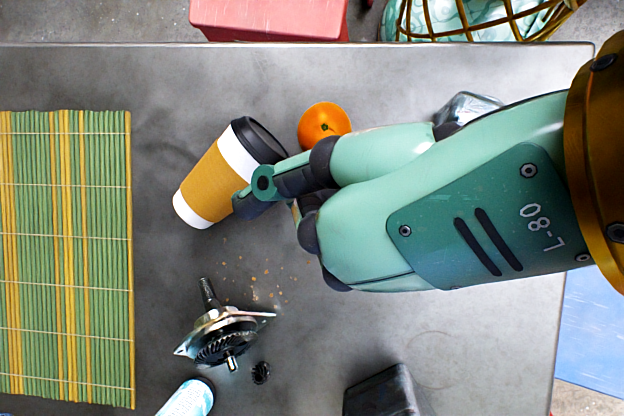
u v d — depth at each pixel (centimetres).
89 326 40.1
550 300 32.5
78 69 37.9
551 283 32.4
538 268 8.7
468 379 34.2
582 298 58.3
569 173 6.5
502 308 33.2
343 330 35.7
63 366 40.9
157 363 39.3
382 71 33.2
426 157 9.2
